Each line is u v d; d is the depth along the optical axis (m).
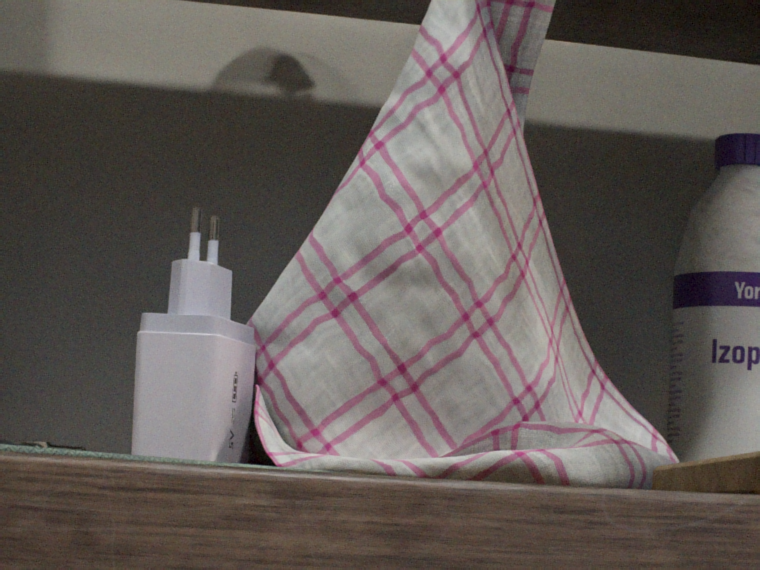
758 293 0.996
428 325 0.682
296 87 1.101
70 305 1.062
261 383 0.689
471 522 0.380
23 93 1.066
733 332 0.995
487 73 0.711
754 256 0.999
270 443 0.643
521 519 0.382
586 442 0.641
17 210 1.060
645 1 1.005
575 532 0.384
